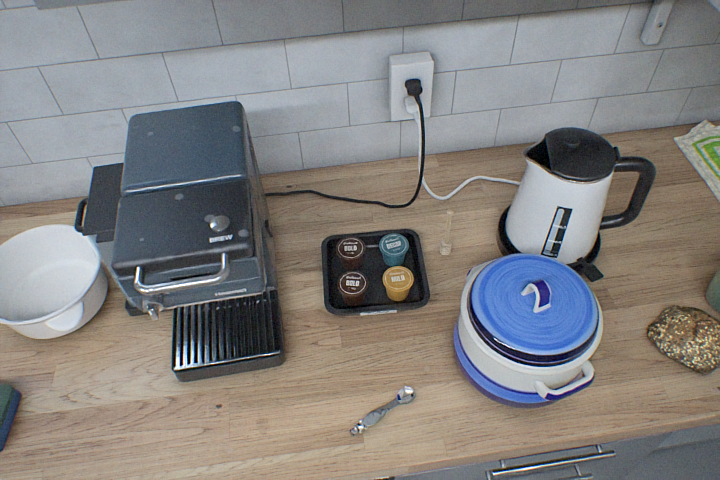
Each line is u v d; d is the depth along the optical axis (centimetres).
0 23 85.8
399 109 104.7
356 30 95.2
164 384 89.2
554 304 77.2
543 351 73.1
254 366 88.0
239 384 88.8
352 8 92.1
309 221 109.2
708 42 107.0
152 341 94.0
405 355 91.1
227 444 83.0
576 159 85.8
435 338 92.8
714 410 83.8
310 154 115.0
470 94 108.9
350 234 103.0
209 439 83.5
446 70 103.9
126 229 69.7
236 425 84.7
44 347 93.9
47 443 83.8
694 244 103.0
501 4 95.2
